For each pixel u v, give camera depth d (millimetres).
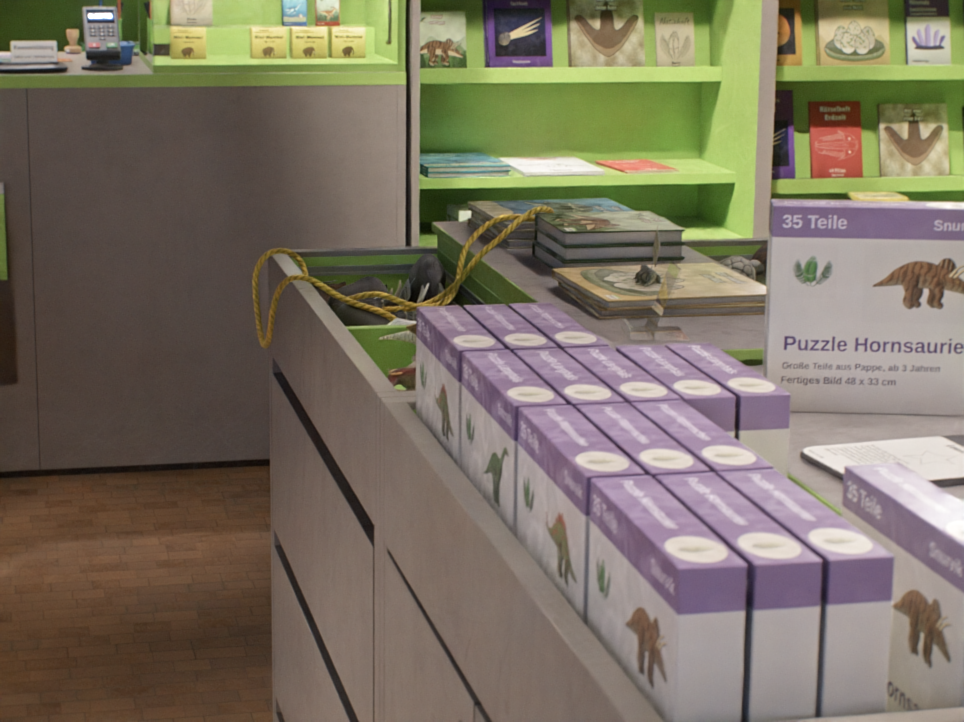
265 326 5101
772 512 1340
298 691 2729
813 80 5564
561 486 1486
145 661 3858
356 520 2210
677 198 5725
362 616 2195
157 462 5114
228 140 4986
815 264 1894
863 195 5567
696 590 1231
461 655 1709
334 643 2399
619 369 1741
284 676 2870
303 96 5003
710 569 1230
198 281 5042
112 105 4910
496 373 1721
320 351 2424
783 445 1671
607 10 5510
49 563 4415
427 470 1821
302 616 2663
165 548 4524
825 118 5719
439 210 5586
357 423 2182
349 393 2227
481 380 1729
